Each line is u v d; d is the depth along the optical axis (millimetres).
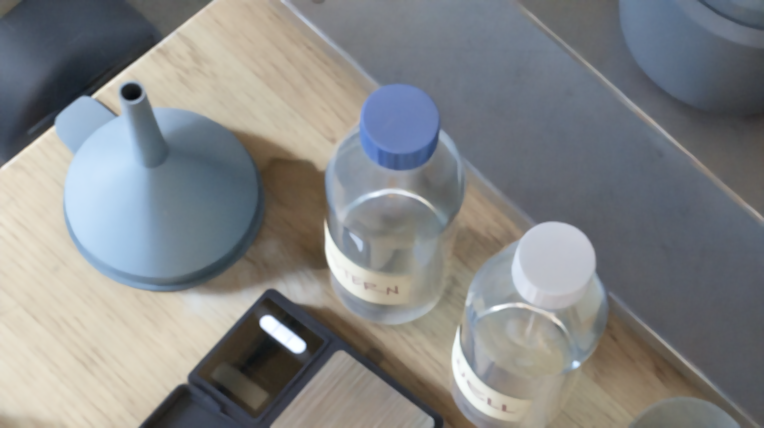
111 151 703
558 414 752
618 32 652
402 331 750
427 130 582
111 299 725
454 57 805
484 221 779
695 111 647
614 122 812
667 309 781
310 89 784
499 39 814
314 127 777
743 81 612
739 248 802
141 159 679
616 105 815
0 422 694
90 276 726
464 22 813
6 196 731
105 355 715
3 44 997
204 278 736
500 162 789
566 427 751
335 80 789
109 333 719
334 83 788
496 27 816
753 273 798
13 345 707
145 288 728
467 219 778
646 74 648
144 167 687
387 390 719
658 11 599
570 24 648
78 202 714
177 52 776
